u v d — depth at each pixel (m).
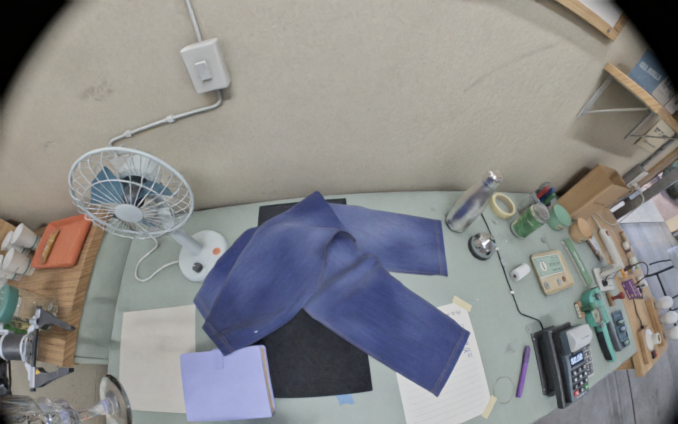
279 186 0.574
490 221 0.598
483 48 0.262
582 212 0.576
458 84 0.335
